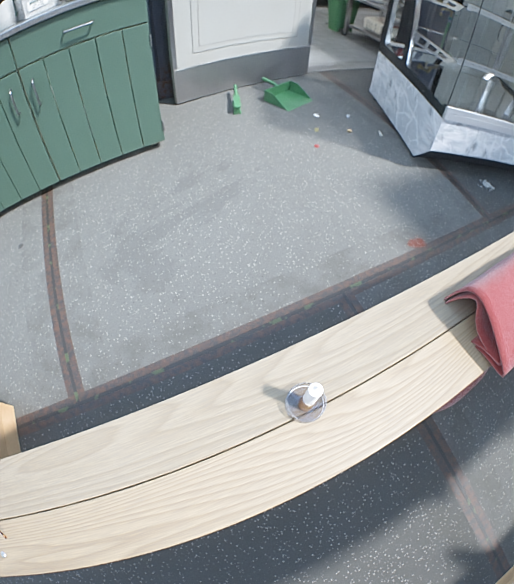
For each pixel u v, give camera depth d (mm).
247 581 754
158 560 767
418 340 660
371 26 2576
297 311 1213
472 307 705
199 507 489
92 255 1293
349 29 2930
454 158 1655
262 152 1644
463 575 727
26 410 958
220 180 1526
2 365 1027
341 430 568
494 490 884
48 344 1091
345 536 837
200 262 1296
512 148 1468
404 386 611
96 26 928
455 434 1000
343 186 1547
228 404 584
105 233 1352
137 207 1429
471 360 640
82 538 431
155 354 1107
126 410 1005
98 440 531
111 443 531
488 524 820
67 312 1161
